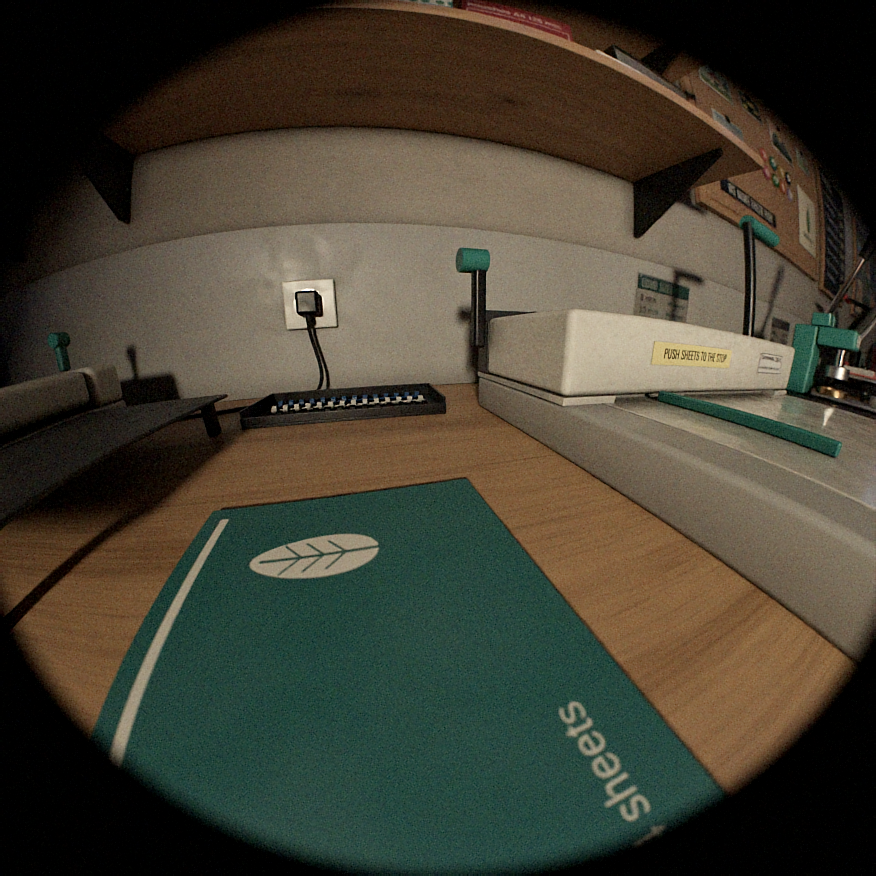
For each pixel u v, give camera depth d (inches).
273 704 2.15
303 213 15.14
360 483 6.95
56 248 10.31
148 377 15.53
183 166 11.58
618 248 20.95
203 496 6.16
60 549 3.63
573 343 7.25
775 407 8.28
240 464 7.98
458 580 3.94
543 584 3.80
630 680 2.40
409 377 20.35
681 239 21.94
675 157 13.77
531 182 17.47
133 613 2.88
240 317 16.05
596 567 4.14
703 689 2.07
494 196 17.41
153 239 12.92
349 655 2.80
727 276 24.94
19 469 3.59
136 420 7.29
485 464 7.92
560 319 7.40
